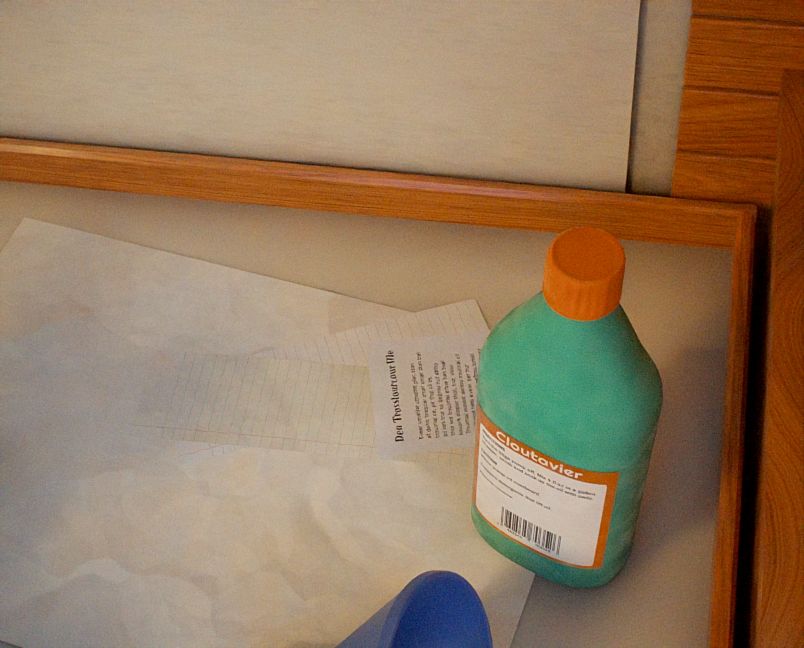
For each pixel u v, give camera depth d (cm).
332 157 108.6
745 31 94.2
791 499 76.9
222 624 91.0
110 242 109.9
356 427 99.0
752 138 100.6
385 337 103.3
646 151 103.9
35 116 110.6
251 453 98.3
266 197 110.8
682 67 97.9
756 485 92.4
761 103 98.3
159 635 90.7
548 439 80.8
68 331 105.1
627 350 77.3
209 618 91.2
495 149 105.3
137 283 107.4
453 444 97.8
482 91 101.5
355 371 101.7
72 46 104.7
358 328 103.9
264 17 99.9
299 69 102.8
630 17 94.8
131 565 93.7
